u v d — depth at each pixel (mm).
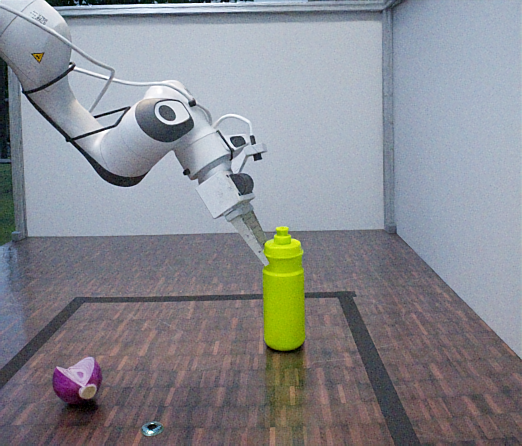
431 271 1236
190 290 1136
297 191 1668
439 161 1180
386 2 1598
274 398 696
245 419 645
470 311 982
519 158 789
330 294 1094
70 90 830
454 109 1075
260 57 1645
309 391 712
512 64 805
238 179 841
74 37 1630
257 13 1638
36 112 1639
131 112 783
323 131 1660
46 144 1644
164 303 1060
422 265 1285
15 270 1284
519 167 789
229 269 1282
